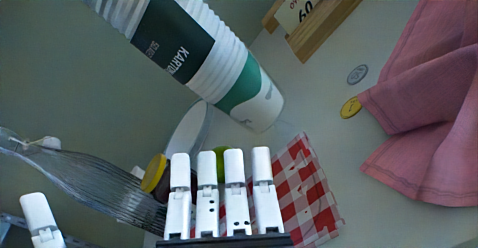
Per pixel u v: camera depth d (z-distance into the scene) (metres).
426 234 0.198
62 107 0.712
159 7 0.241
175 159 0.200
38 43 0.597
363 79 0.298
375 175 0.240
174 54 0.269
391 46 0.283
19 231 1.116
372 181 0.246
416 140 0.224
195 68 0.279
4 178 0.893
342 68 0.330
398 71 0.261
